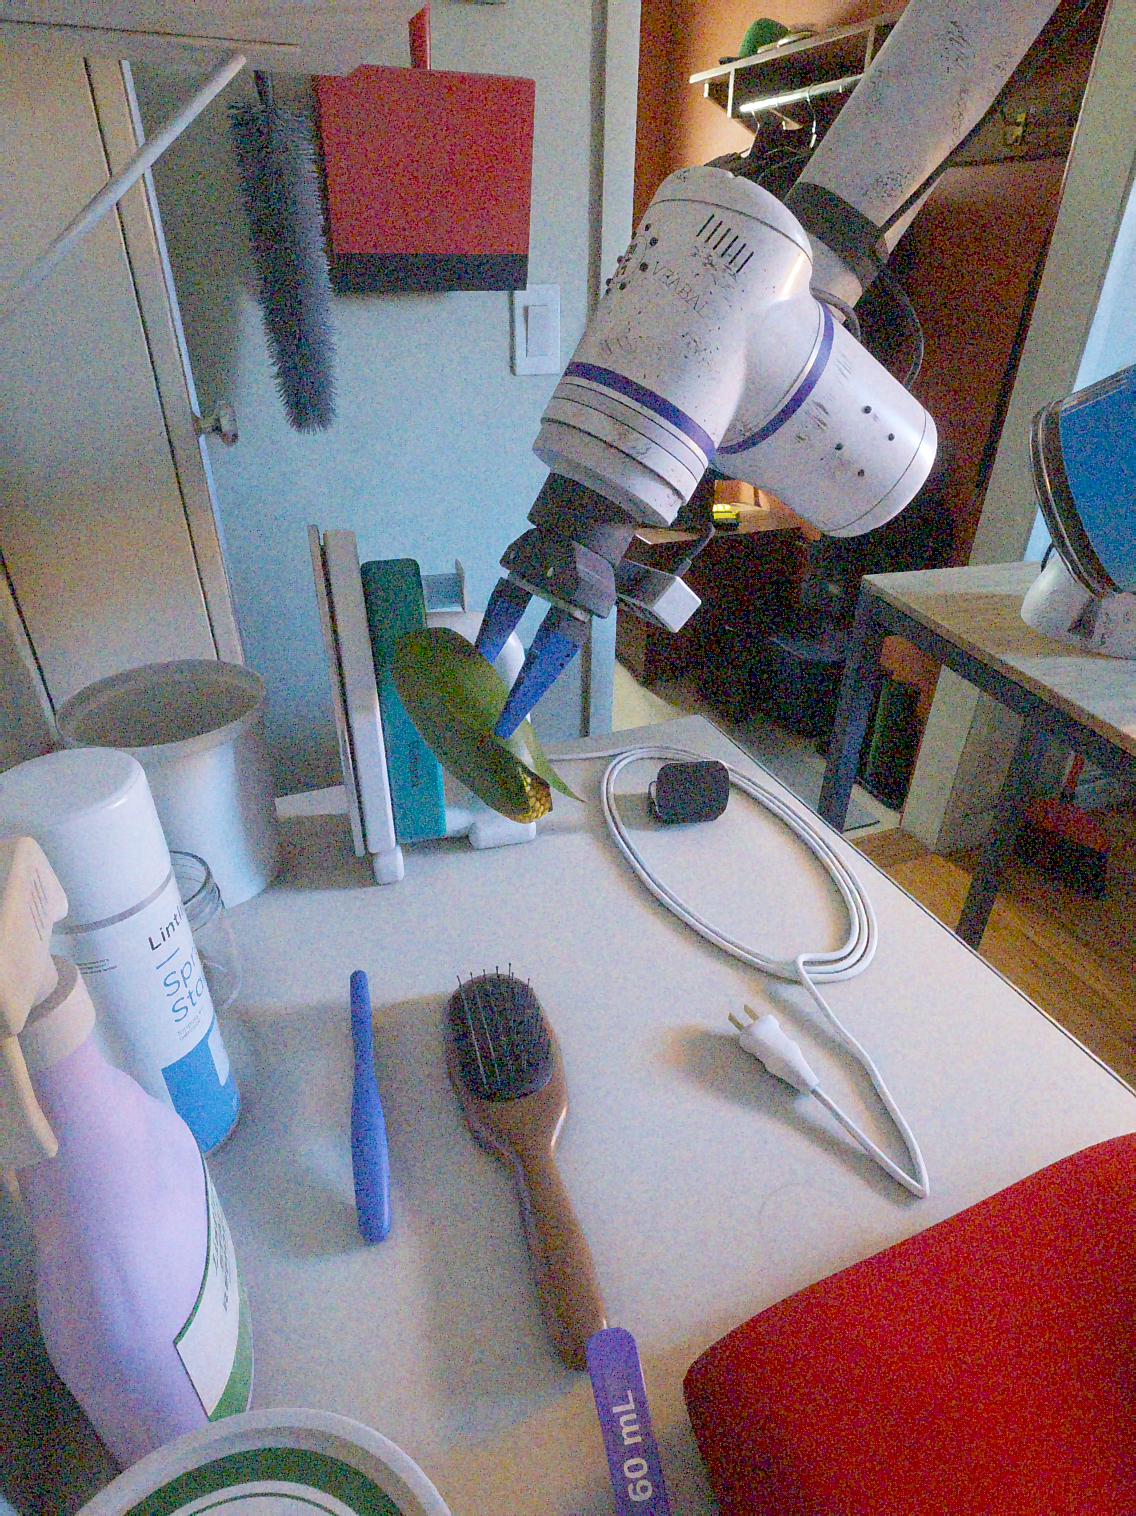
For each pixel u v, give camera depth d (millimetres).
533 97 977
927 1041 528
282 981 565
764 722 2760
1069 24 531
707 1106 486
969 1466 294
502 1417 356
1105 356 1603
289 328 977
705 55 2912
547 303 1173
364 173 962
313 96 934
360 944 596
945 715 2041
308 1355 375
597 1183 446
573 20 1033
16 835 334
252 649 1254
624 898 641
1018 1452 306
